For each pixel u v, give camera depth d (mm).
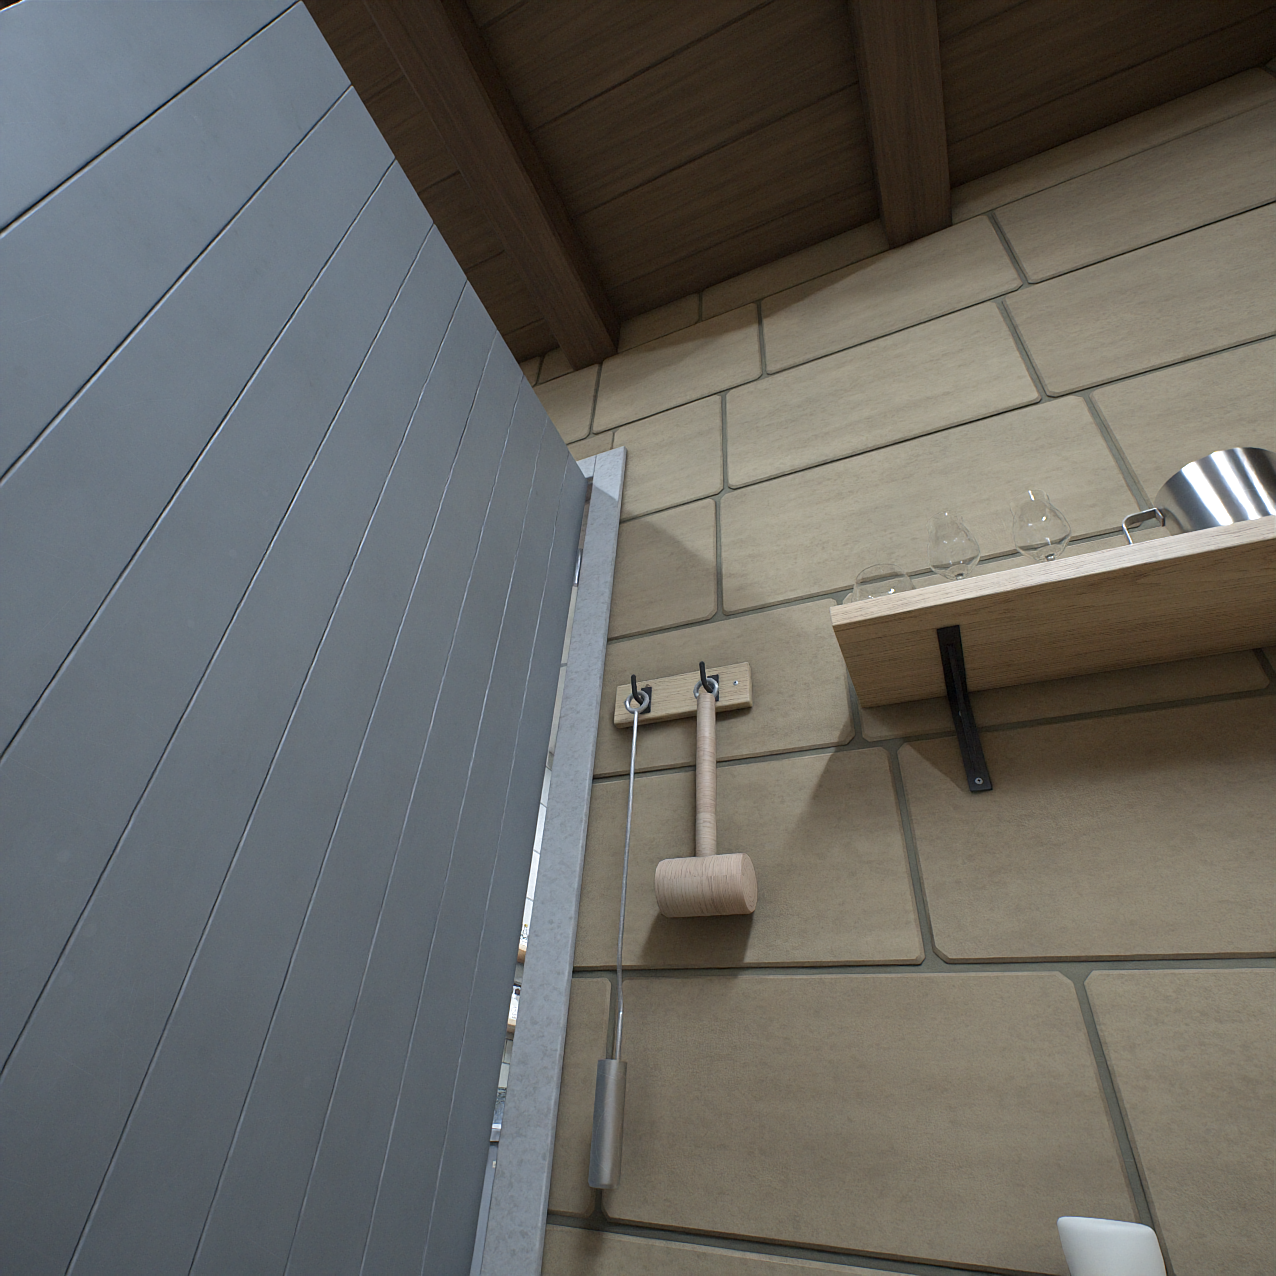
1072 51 1339
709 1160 718
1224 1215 553
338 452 777
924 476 1111
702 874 805
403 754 788
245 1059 553
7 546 463
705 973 830
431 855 802
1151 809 729
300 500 712
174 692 552
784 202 1586
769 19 1328
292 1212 567
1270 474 718
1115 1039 640
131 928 492
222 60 723
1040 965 698
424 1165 708
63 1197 429
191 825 546
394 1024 704
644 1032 816
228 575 617
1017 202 1414
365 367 849
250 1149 544
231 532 628
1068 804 764
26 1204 412
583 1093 807
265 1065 568
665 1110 761
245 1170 537
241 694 608
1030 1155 620
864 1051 715
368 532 800
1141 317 1108
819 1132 693
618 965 818
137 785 513
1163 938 666
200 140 675
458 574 957
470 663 946
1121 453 988
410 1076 712
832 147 1493
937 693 885
